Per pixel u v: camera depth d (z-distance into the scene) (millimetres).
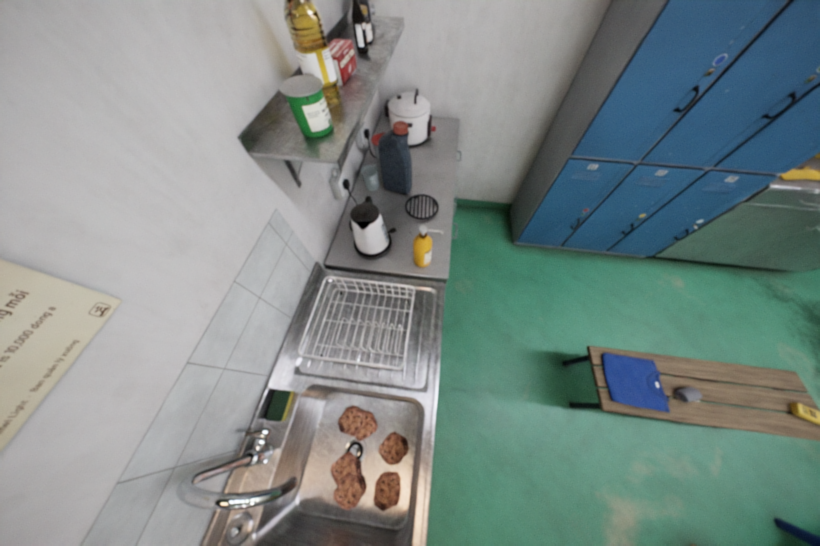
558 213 1761
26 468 310
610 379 1218
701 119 1133
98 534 389
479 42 1337
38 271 302
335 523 795
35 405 308
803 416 1135
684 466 1398
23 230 288
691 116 1127
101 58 335
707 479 1369
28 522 317
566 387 1601
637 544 1235
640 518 1284
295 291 883
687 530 1263
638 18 961
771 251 1821
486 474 1369
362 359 876
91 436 369
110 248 367
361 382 834
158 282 437
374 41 972
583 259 2121
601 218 1751
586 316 1854
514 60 1386
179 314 480
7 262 276
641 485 1353
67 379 337
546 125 1672
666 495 1332
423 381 842
